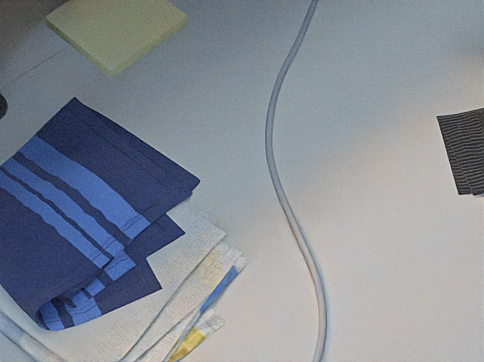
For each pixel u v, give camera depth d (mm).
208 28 749
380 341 605
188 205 658
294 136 692
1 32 748
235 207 659
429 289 625
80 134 685
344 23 753
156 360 592
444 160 681
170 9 747
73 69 727
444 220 654
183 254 630
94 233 627
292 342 605
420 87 718
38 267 605
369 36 746
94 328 598
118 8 748
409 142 690
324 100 711
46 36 745
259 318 614
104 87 717
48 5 764
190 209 656
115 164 664
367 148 687
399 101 710
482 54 737
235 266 632
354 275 631
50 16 743
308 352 601
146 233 635
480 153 679
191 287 618
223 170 676
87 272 609
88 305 606
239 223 652
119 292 612
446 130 690
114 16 743
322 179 672
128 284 615
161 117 701
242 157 682
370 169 677
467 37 746
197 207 659
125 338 594
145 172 666
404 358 598
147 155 680
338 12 760
